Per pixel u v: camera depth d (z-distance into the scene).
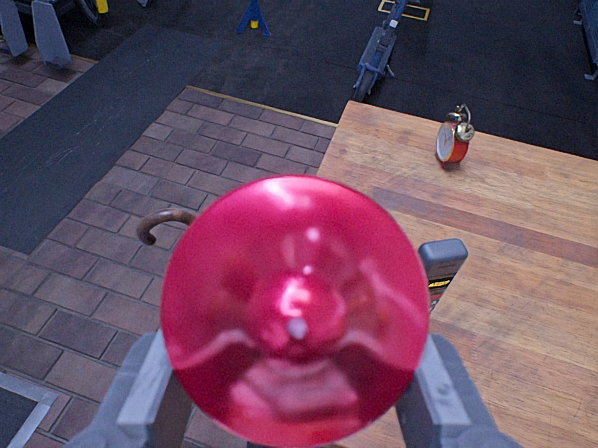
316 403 0.085
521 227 0.661
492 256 0.620
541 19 3.410
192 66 2.619
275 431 0.089
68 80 2.446
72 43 2.696
